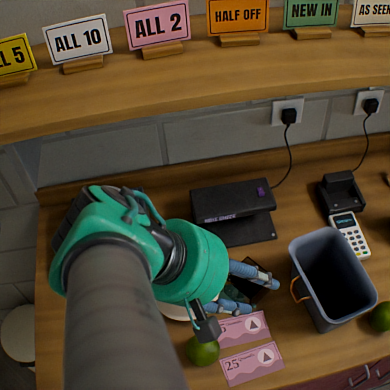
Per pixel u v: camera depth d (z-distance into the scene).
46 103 0.648
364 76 0.637
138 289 0.239
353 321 0.888
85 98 0.645
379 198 1.093
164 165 1.140
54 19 0.749
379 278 0.947
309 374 0.824
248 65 0.668
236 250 1.032
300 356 0.852
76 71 0.692
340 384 1.108
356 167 1.157
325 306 0.915
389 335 0.853
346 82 0.642
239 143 1.115
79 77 0.684
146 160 1.112
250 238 1.039
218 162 1.130
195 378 0.842
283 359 0.852
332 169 1.170
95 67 0.694
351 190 1.095
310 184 1.142
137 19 0.656
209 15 0.676
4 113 0.645
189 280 0.449
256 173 1.180
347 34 0.722
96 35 0.668
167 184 1.169
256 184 1.028
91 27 0.654
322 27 0.713
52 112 0.632
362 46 0.694
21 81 0.682
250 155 1.130
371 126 1.137
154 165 1.132
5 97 0.673
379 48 0.690
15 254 1.365
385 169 1.155
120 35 0.762
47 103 0.648
